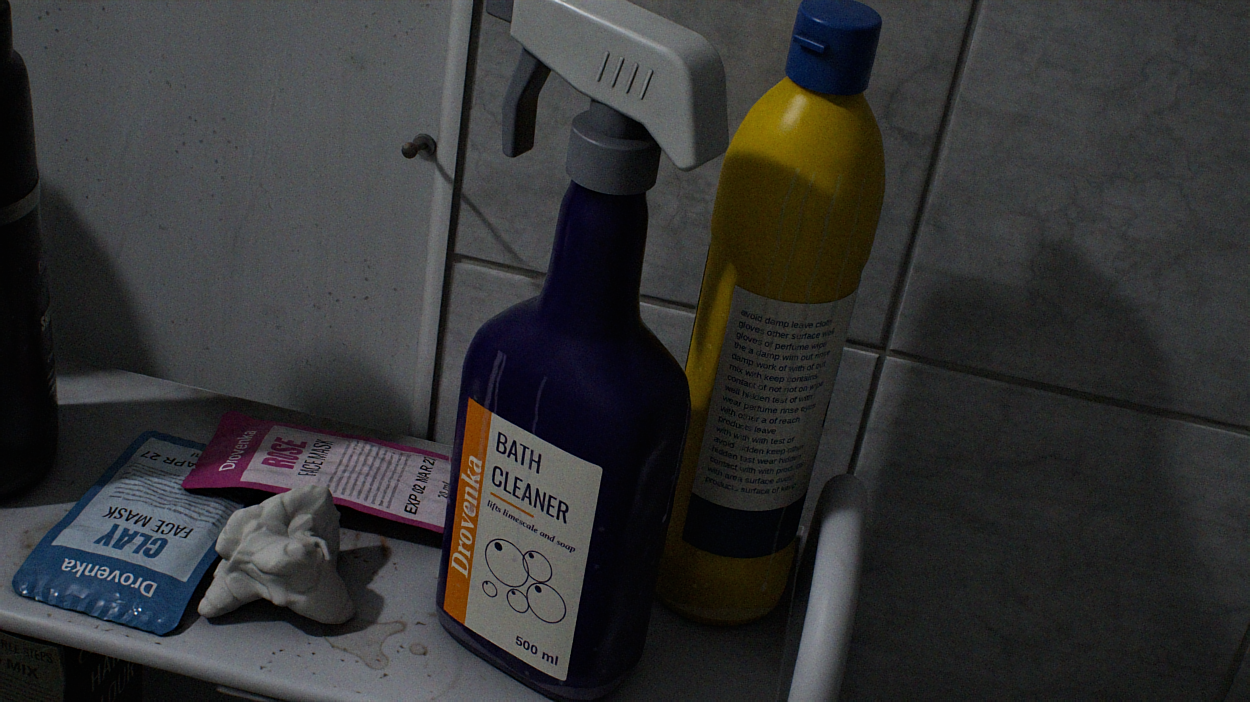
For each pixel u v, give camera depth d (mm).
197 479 775
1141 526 808
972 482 812
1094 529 813
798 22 639
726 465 714
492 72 751
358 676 702
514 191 778
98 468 791
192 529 749
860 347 789
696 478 725
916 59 714
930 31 707
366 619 732
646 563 681
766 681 736
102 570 719
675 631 755
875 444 811
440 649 723
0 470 747
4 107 673
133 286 853
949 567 839
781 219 652
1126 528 810
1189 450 783
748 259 666
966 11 701
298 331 849
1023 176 731
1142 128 712
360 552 768
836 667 660
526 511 667
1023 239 746
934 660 869
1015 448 799
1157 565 817
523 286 802
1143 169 721
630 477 641
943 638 861
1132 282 747
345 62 771
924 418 799
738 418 701
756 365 687
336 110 784
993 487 812
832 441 814
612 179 601
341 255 822
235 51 778
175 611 710
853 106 648
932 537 832
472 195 782
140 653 699
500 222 787
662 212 770
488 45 745
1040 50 703
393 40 762
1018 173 731
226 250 832
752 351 685
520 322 648
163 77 791
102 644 700
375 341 843
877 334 782
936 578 843
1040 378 778
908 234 754
